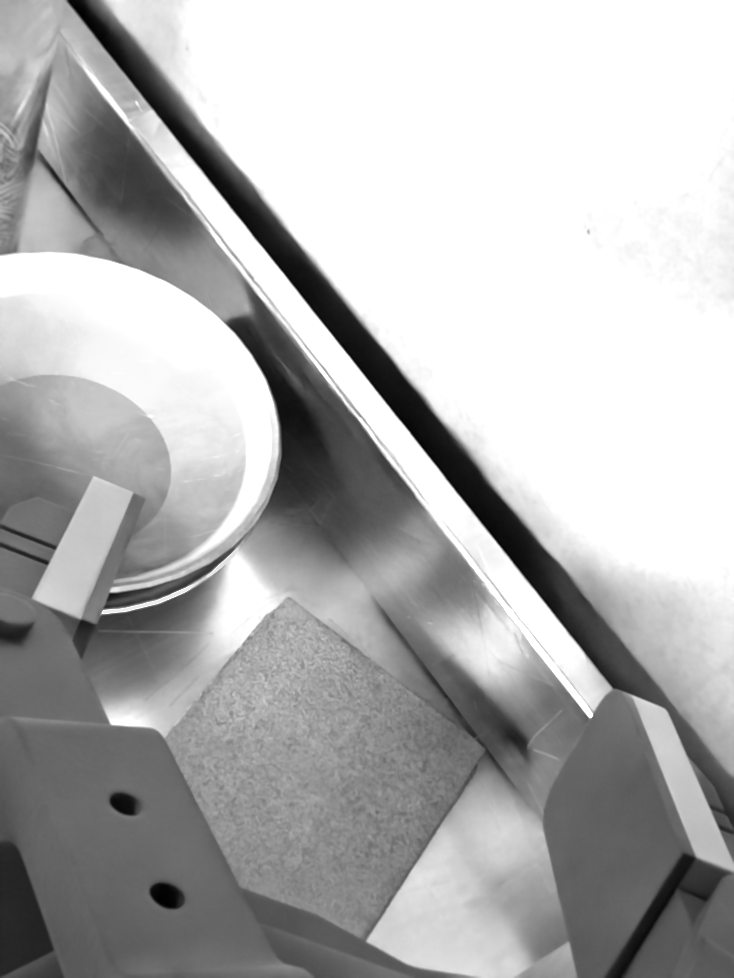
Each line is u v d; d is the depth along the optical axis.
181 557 0.353
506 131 0.338
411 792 0.338
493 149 0.344
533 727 0.366
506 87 0.333
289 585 0.396
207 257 0.404
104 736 0.102
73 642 0.129
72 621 0.128
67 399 0.389
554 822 0.174
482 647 0.370
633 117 0.307
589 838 0.162
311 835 0.323
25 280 0.385
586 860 0.160
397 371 0.407
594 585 0.375
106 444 0.385
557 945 0.361
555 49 0.317
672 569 0.350
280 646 0.349
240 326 0.404
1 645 0.116
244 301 0.397
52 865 0.090
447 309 0.380
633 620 0.368
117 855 0.090
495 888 0.364
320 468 0.399
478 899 0.361
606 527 0.363
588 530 0.369
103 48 0.426
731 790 0.364
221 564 0.360
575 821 0.168
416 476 0.370
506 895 0.364
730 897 0.133
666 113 0.300
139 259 0.435
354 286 0.408
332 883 0.318
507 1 0.323
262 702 0.338
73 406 0.389
